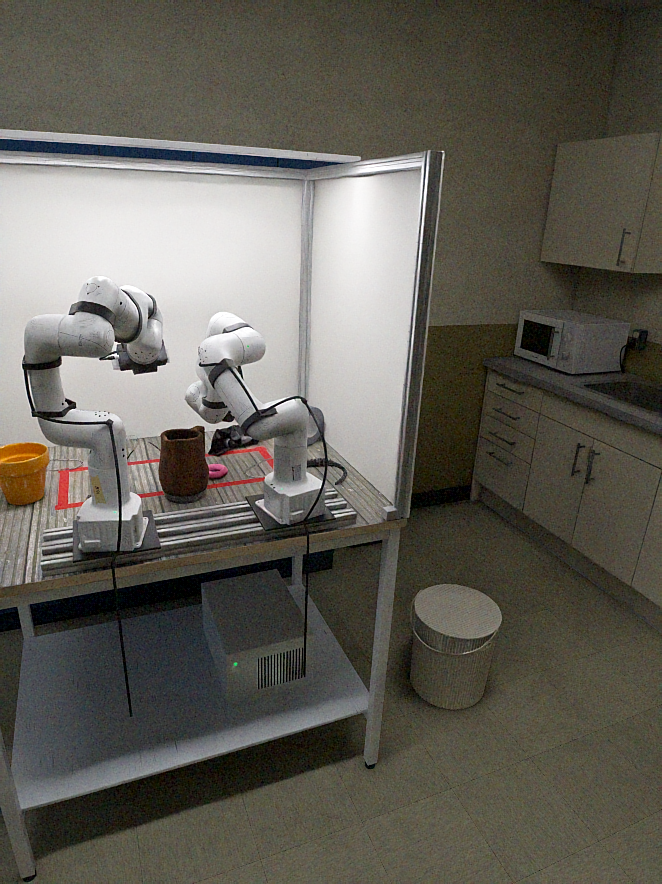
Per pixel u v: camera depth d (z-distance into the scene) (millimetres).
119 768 1522
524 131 2907
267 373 2023
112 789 1704
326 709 1745
